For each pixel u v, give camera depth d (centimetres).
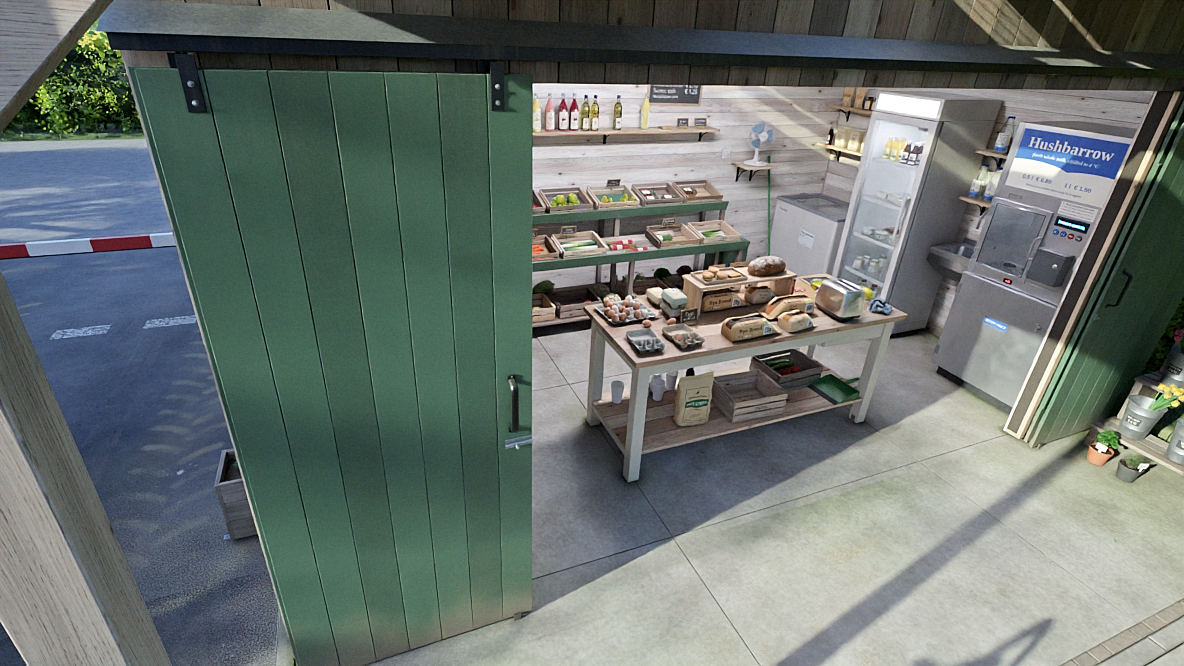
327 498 188.6
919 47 209.0
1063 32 239.0
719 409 362.7
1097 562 291.1
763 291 355.6
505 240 173.8
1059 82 250.9
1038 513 320.2
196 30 125.5
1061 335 349.0
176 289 532.3
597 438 362.8
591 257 457.1
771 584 271.1
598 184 512.4
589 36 161.5
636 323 326.8
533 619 249.9
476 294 177.7
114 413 365.5
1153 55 263.7
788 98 548.8
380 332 171.2
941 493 331.3
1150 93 357.5
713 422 350.3
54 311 484.0
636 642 242.4
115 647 71.5
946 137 428.1
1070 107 397.2
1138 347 366.7
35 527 61.7
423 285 170.0
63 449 65.1
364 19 142.5
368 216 155.9
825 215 532.6
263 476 176.7
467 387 190.8
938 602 266.1
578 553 282.4
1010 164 379.6
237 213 143.8
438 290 172.5
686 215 561.6
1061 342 349.6
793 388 388.3
